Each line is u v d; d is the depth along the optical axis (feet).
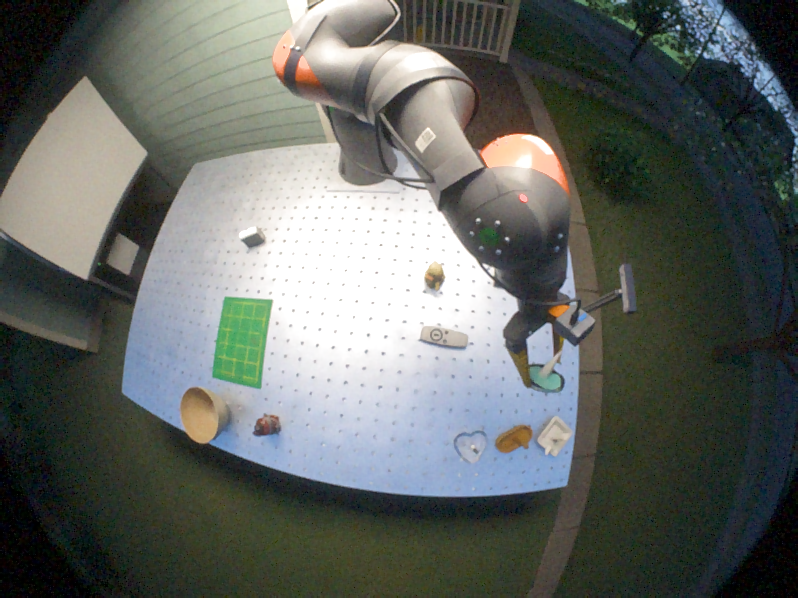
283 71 0.864
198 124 3.601
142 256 4.777
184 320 2.616
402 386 2.404
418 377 2.428
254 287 2.730
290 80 0.888
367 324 2.590
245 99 3.286
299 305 2.658
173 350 2.495
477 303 2.637
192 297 2.709
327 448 2.216
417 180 0.840
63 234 1.813
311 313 2.630
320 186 3.138
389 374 2.440
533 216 0.703
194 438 1.848
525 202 0.694
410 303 2.648
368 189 3.056
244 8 1.604
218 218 3.066
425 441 2.238
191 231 3.029
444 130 0.738
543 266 0.914
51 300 2.660
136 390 2.295
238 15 1.684
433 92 0.728
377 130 0.910
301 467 2.145
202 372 2.424
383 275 2.743
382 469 2.154
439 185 0.777
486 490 2.053
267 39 2.241
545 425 2.232
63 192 1.575
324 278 2.745
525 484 2.045
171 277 2.809
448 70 0.722
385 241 2.864
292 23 2.060
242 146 4.454
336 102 0.960
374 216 2.968
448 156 0.751
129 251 4.541
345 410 2.336
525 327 1.139
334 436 2.256
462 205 0.793
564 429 2.145
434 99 0.733
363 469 2.154
